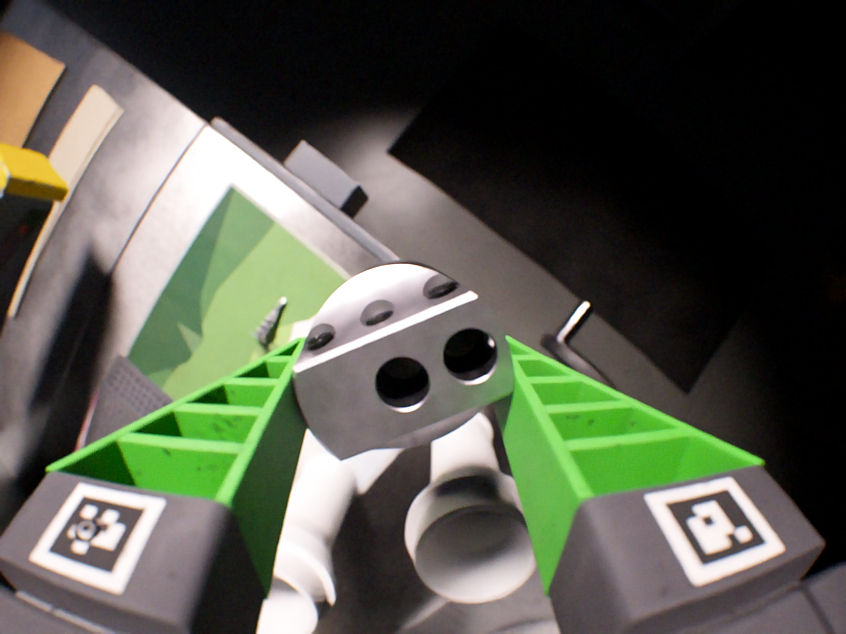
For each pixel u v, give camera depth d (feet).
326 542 0.814
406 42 3.918
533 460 0.274
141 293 1.188
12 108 1.124
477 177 4.014
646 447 0.240
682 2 3.131
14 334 1.223
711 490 0.186
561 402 0.325
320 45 3.941
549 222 4.030
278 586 0.794
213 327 1.178
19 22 1.095
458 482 0.682
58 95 1.133
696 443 0.237
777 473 4.206
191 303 1.174
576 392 0.323
